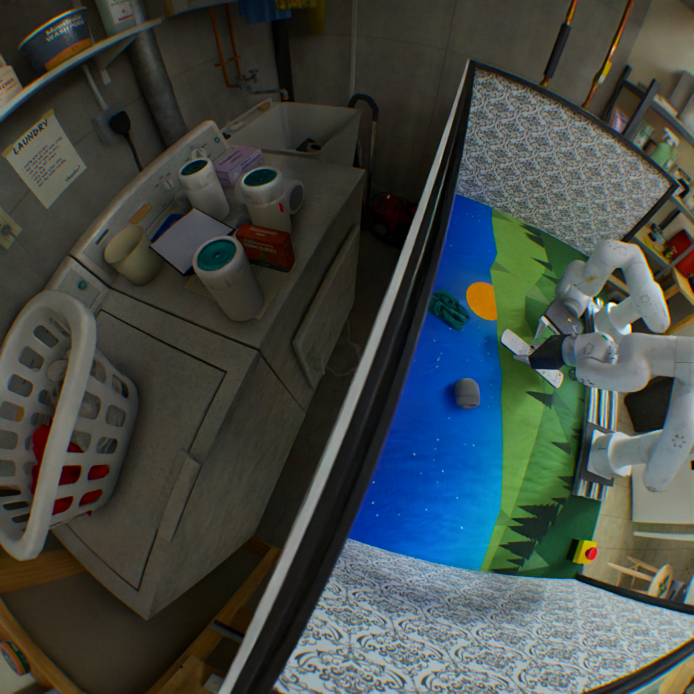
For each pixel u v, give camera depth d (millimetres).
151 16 331
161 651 315
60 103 318
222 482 591
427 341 757
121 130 534
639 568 913
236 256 430
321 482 122
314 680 117
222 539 709
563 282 676
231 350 558
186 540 470
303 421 1406
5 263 404
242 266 451
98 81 378
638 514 1023
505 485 612
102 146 552
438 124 1196
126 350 556
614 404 650
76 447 377
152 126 686
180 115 689
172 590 437
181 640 387
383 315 154
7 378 314
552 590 398
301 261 640
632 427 1338
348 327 1597
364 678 130
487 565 535
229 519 722
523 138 658
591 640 152
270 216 576
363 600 286
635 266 437
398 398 137
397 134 1354
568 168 657
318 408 1431
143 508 432
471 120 691
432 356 741
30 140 303
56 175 453
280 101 1265
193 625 467
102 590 390
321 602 253
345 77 1095
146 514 428
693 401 237
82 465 334
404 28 733
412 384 713
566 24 295
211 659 368
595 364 426
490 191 918
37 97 235
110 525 410
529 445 648
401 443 659
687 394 254
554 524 560
